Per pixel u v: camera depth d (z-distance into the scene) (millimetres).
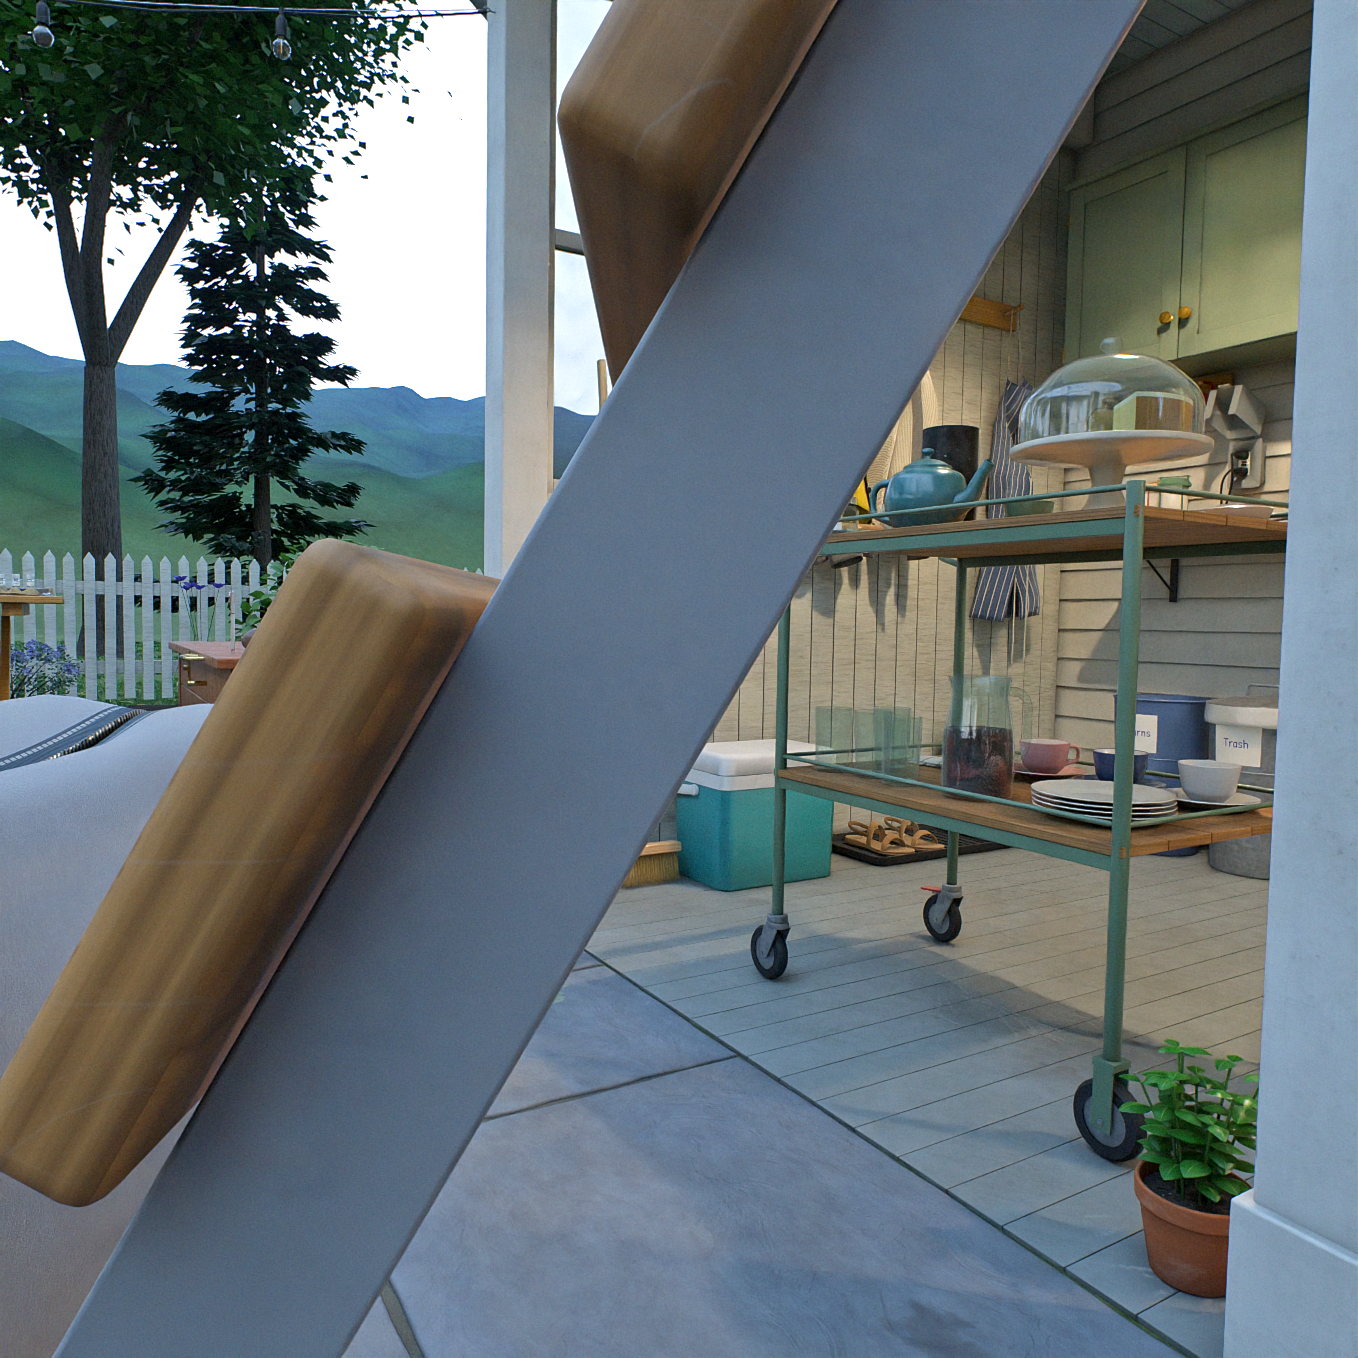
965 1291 1015
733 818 2474
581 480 84
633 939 2106
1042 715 3530
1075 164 3454
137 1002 75
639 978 1879
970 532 1443
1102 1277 1040
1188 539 1530
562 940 86
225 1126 86
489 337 2449
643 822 85
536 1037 1608
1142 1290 1021
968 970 1952
